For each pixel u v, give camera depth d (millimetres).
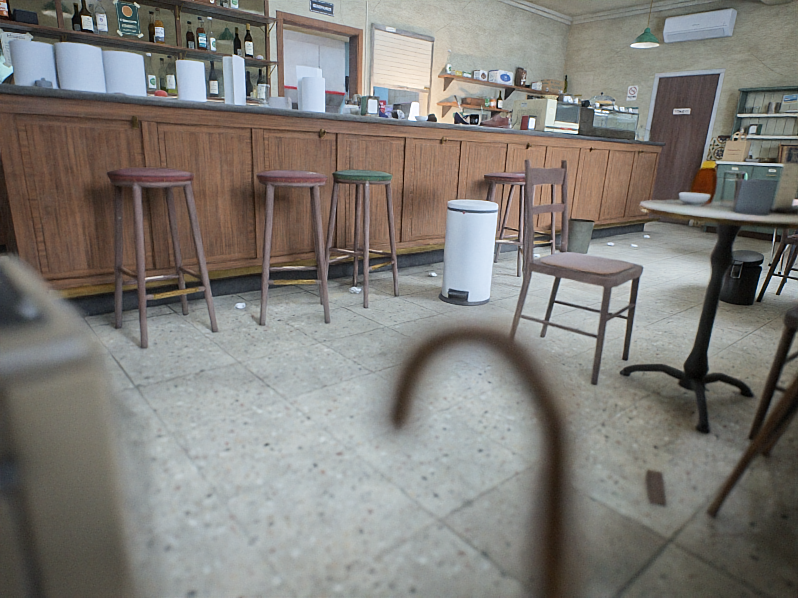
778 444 1712
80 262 2515
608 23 7622
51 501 447
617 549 1223
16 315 489
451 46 6630
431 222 4010
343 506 1327
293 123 3043
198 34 4517
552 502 246
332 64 9545
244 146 2900
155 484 1378
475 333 243
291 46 8953
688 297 3488
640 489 1448
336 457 1532
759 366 2361
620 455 1608
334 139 3267
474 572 1138
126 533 505
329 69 9531
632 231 6330
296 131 3085
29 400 416
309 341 2417
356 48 5756
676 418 1854
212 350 2265
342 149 3311
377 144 3491
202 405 1796
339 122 3243
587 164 5253
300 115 3031
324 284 2612
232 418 1721
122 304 2708
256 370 2087
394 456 1550
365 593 1072
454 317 246
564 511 245
